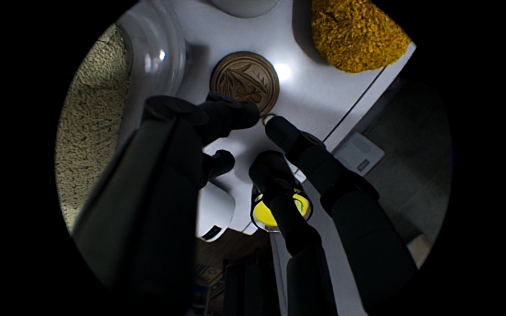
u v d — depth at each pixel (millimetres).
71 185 76
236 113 76
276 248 1476
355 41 149
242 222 432
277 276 1316
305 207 242
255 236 1904
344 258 868
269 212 244
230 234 1861
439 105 792
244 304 1583
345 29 147
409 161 876
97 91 65
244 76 244
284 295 1149
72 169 72
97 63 62
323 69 249
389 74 253
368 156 1107
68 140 62
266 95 258
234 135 301
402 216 796
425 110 878
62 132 59
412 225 732
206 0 194
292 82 258
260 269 1837
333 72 251
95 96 65
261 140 309
